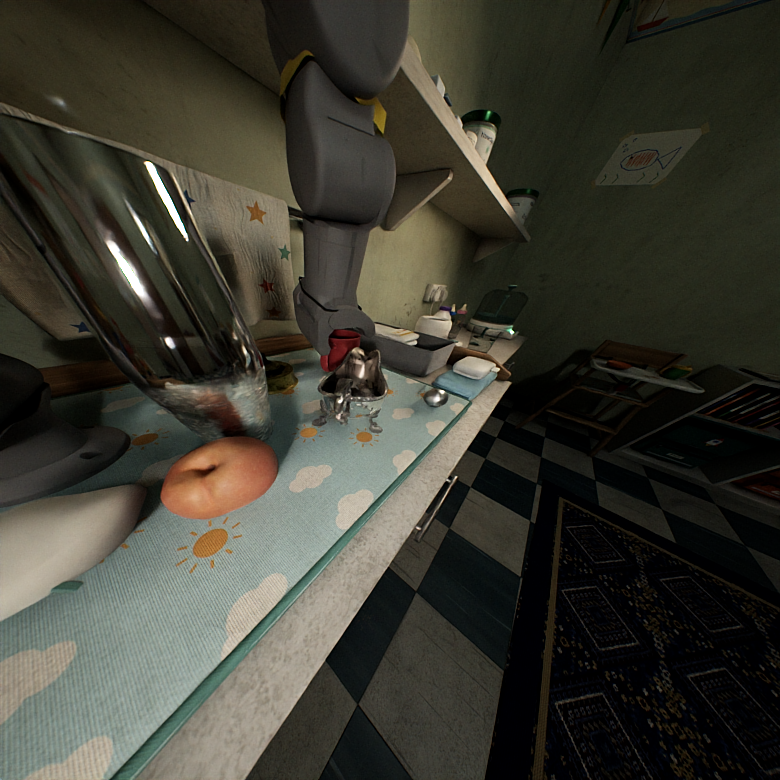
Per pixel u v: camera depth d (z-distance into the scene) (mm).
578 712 546
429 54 406
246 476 152
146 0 202
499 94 585
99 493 136
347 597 161
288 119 143
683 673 625
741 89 846
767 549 1001
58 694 101
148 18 211
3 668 105
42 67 191
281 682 125
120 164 86
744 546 1001
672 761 501
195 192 253
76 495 135
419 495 244
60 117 208
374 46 117
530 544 900
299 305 293
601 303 1380
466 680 572
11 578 97
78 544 114
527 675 589
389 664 581
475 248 1020
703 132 928
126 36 208
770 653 684
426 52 401
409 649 608
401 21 117
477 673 584
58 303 227
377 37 115
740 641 702
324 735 483
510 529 947
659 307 1249
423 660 594
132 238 97
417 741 489
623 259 1235
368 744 479
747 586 848
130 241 97
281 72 138
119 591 133
